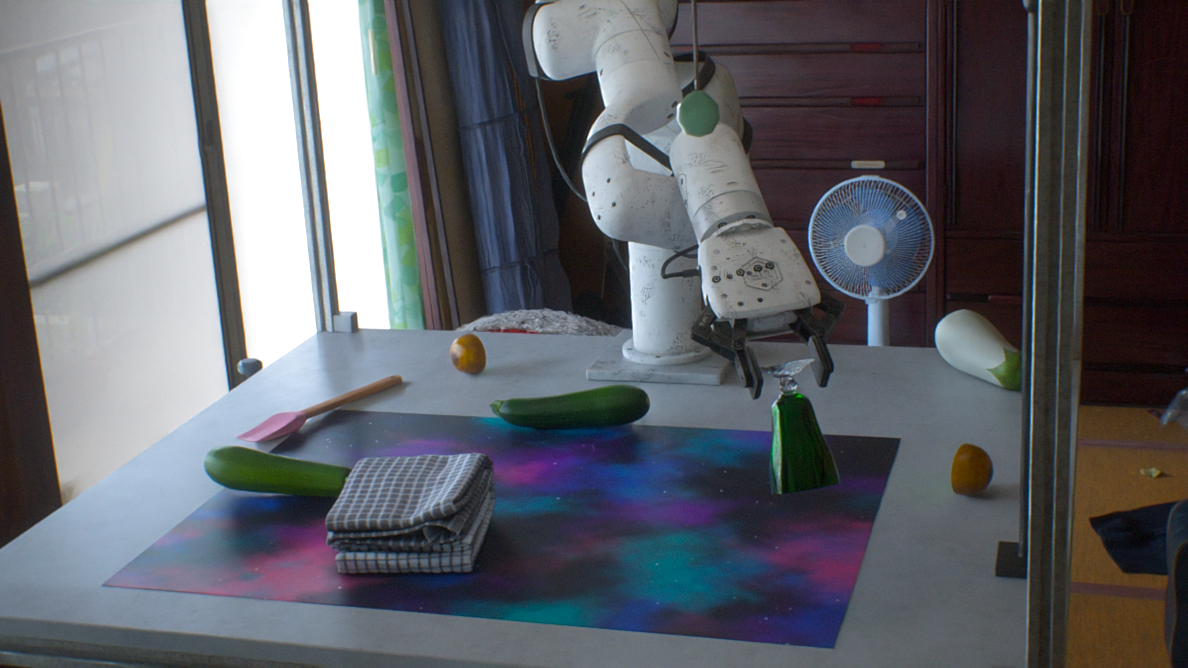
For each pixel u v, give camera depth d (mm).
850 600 1609
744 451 1994
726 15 4850
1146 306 4593
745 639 1545
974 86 4549
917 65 4730
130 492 1979
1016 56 4494
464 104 4693
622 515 1832
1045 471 1339
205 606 1675
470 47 4647
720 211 1638
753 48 4838
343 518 1717
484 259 4789
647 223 1713
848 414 2096
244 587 1711
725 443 2022
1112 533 3829
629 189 1703
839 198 4905
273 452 2078
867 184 4869
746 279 1595
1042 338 1303
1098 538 3865
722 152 1680
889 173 4841
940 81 4567
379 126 4682
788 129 4891
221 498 1944
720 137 1693
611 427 2096
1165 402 4642
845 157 4865
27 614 1681
